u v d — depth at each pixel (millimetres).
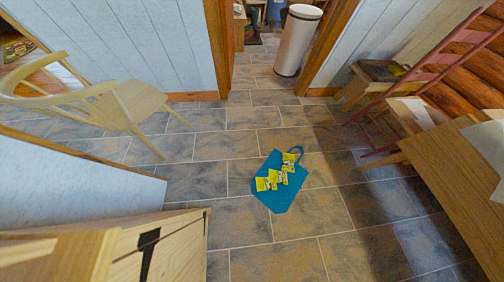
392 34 940
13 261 119
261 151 1112
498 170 395
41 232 162
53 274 141
